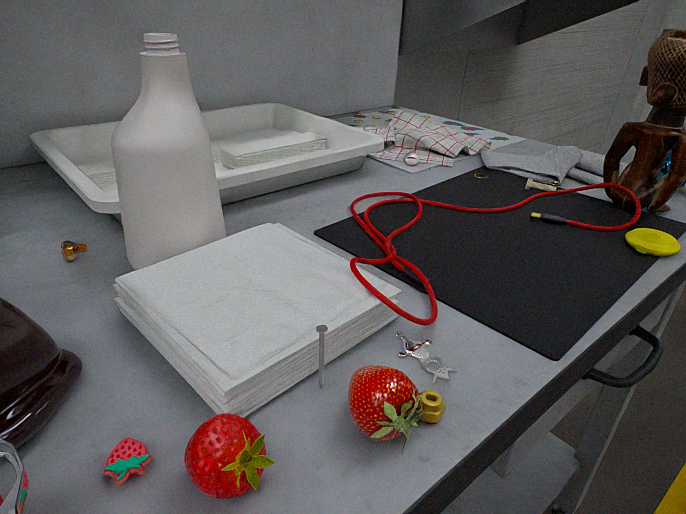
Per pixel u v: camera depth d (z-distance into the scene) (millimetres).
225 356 290
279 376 300
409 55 1213
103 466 262
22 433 266
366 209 560
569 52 1731
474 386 323
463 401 311
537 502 854
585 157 713
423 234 516
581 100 1952
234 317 324
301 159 582
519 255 482
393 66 1047
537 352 355
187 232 403
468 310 395
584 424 1251
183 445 275
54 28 628
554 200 614
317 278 371
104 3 652
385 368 276
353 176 677
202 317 323
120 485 252
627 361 798
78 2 634
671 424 1263
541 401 330
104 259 453
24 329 281
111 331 361
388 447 278
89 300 395
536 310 399
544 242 509
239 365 284
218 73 794
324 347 324
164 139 367
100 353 340
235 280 365
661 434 1233
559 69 1734
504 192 633
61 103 666
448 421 296
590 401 1322
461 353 352
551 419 518
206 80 786
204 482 230
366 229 513
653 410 1303
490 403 310
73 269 436
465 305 402
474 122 1521
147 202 381
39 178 628
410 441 282
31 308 383
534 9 1424
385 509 245
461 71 1375
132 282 358
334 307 338
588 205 602
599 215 576
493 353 353
